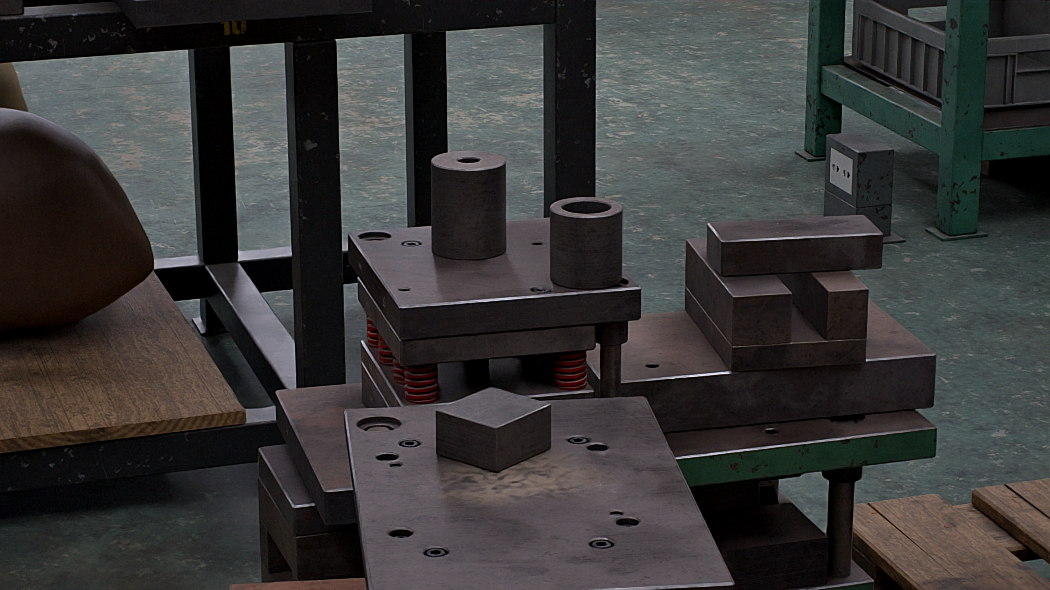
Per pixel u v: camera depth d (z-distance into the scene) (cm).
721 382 202.0
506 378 186.2
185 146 442.8
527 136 448.6
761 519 210.4
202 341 340.6
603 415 166.8
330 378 283.9
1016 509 248.7
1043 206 403.3
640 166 428.2
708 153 436.5
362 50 518.7
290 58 272.8
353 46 522.5
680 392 201.4
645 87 485.2
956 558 237.3
